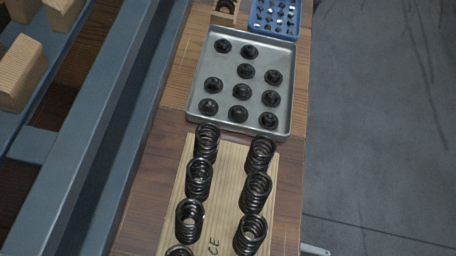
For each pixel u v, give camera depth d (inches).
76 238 12.61
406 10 83.04
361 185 57.36
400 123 65.07
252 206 13.85
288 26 21.45
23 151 11.36
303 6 22.82
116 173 14.06
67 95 17.13
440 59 75.53
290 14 21.74
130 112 15.62
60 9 13.16
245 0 22.43
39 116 16.36
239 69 19.01
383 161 60.29
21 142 11.51
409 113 66.59
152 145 16.28
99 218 13.07
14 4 13.26
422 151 62.37
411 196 57.42
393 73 71.62
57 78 17.59
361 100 66.83
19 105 11.70
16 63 11.53
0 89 10.97
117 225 13.92
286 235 14.84
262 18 21.54
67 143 10.57
